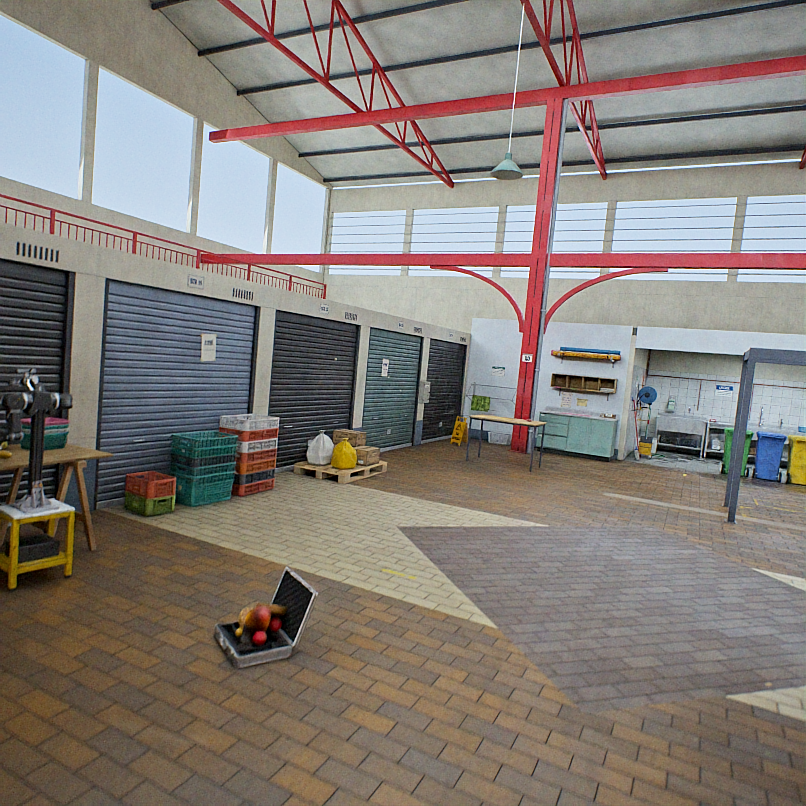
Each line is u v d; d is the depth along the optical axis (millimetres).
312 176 19893
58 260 4883
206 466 5925
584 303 17003
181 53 14691
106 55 12962
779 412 13775
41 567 3772
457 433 12227
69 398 3915
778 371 13774
